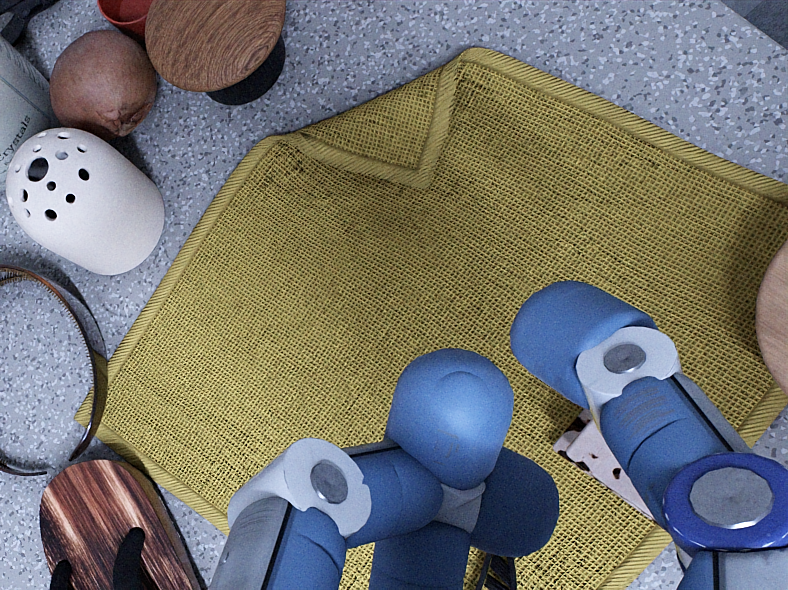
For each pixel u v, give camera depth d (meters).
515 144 0.527
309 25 0.589
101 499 0.576
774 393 0.460
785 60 0.477
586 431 0.451
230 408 0.578
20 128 0.611
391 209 0.552
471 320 0.525
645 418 0.142
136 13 0.638
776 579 0.116
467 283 0.528
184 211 0.609
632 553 0.477
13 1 0.649
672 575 0.470
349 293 0.556
